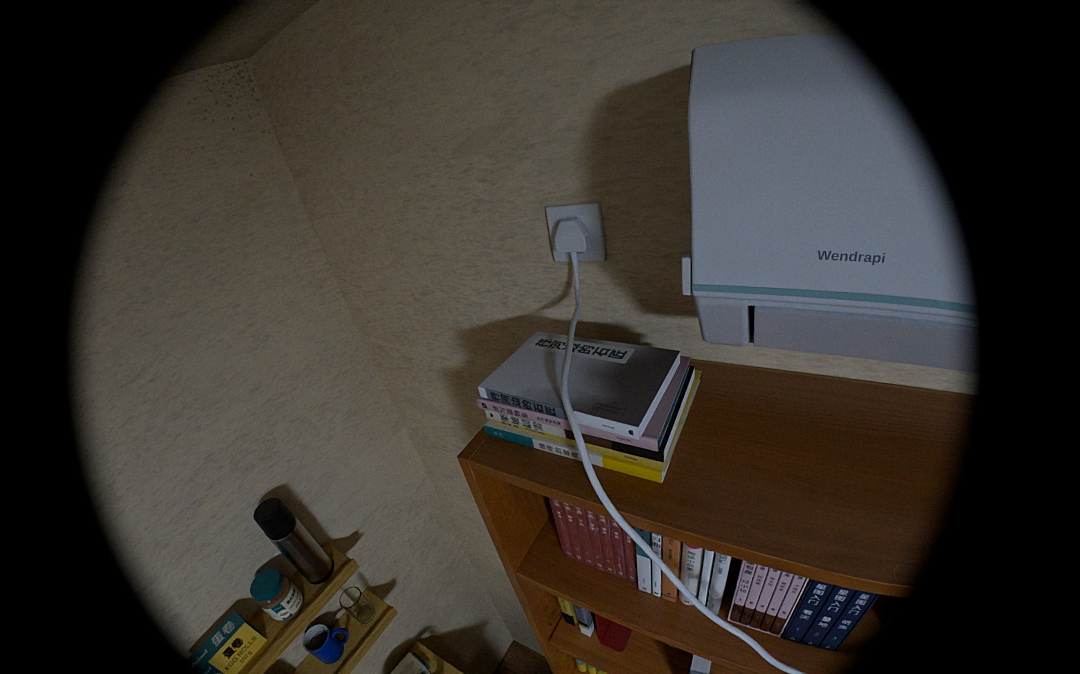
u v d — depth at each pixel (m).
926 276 0.239
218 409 0.805
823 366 0.502
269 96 0.769
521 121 0.539
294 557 0.881
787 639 0.474
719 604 0.514
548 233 0.616
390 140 0.674
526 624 1.787
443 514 1.477
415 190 0.708
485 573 1.655
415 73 0.577
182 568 0.749
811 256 0.278
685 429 0.482
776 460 0.413
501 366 0.533
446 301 0.829
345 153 0.747
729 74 0.258
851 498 0.351
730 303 0.345
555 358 0.522
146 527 0.687
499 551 0.632
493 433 0.539
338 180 0.799
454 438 1.134
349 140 0.723
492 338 0.817
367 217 0.815
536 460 0.491
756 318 0.351
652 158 0.480
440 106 0.589
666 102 0.437
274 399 0.910
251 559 0.887
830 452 0.402
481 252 0.707
